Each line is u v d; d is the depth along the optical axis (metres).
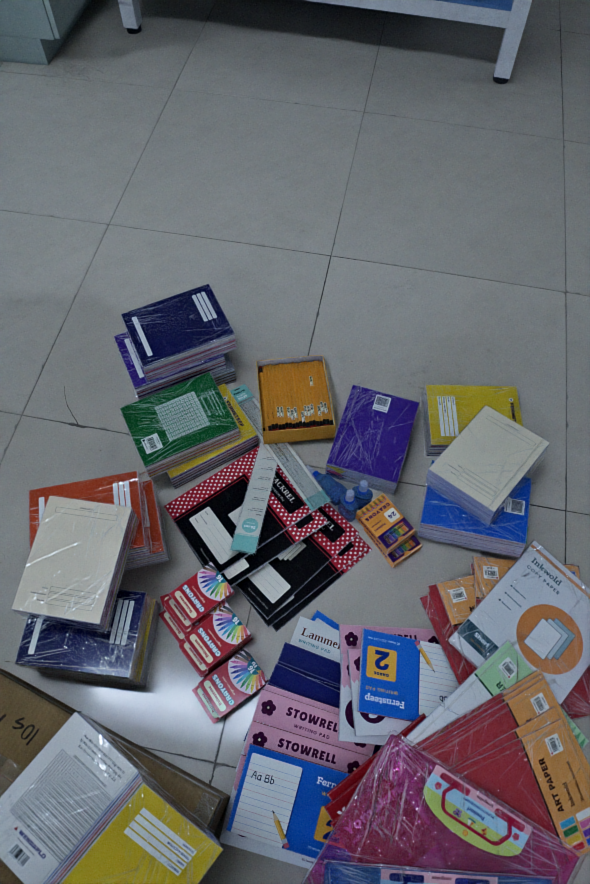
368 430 1.378
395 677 1.145
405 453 1.383
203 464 1.358
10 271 1.658
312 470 1.378
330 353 1.542
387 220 1.746
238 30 2.165
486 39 2.152
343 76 2.045
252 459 1.397
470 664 1.179
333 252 1.691
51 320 1.585
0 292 1.626
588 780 1.097
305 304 1.610
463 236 1.721
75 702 1.179
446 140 1.902
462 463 1.272
